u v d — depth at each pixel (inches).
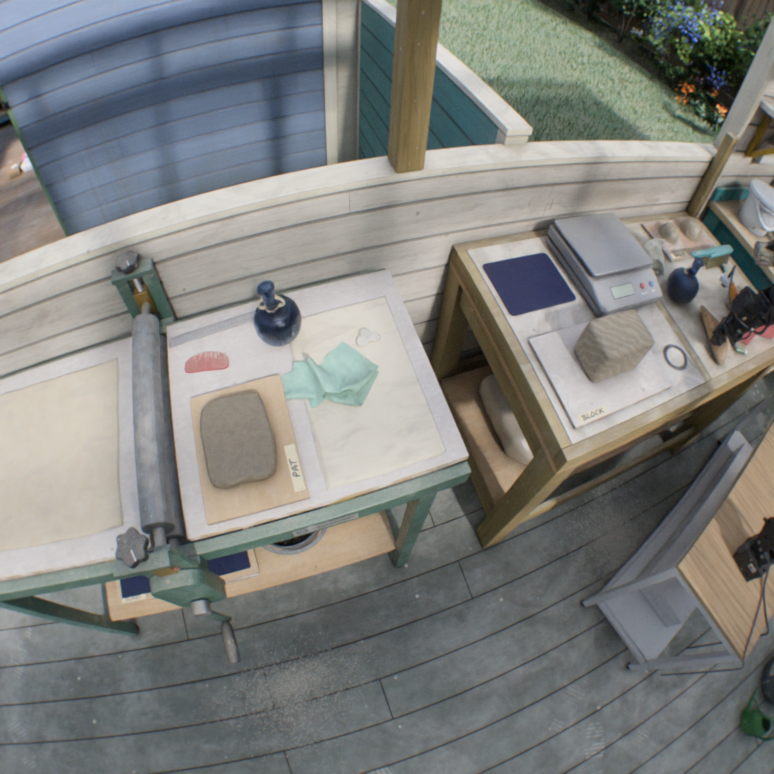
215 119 82.70
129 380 36.38
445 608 58.30
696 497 61.26
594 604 58.39
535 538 63.90
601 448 38.38
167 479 30.10
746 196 59.45
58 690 46.22
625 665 53.22
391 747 47.82
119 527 29.69
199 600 32.13
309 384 36.78
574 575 60.83
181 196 93.80
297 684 51.71
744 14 141.16
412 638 55.96
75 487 30.83
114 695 47.53
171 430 34.96
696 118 152.41
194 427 34.02
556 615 57.70
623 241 47.36
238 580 51.02
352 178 39.28
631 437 40.49
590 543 63.44
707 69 156.03
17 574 26.46
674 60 192.90
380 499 33.26
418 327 60.29
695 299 48.22
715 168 50.54
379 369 38.16
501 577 60.76
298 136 93.22
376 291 42.71
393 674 53.28
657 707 49.36
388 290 42.85
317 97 87.10
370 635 55.96
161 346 38.72
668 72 163.69
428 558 62.05
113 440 33.26
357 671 53.24
